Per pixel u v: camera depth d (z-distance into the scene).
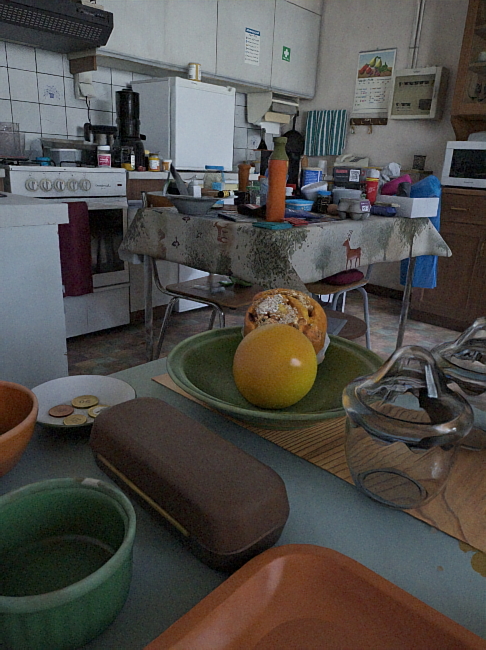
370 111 3.665
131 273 2.772
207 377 0.492
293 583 0.273
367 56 3.596
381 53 3.523
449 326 3.168
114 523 0.288
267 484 0.296
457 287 3.055
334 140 3.853
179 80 2.750
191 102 2.848
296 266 1.535
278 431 0.442
